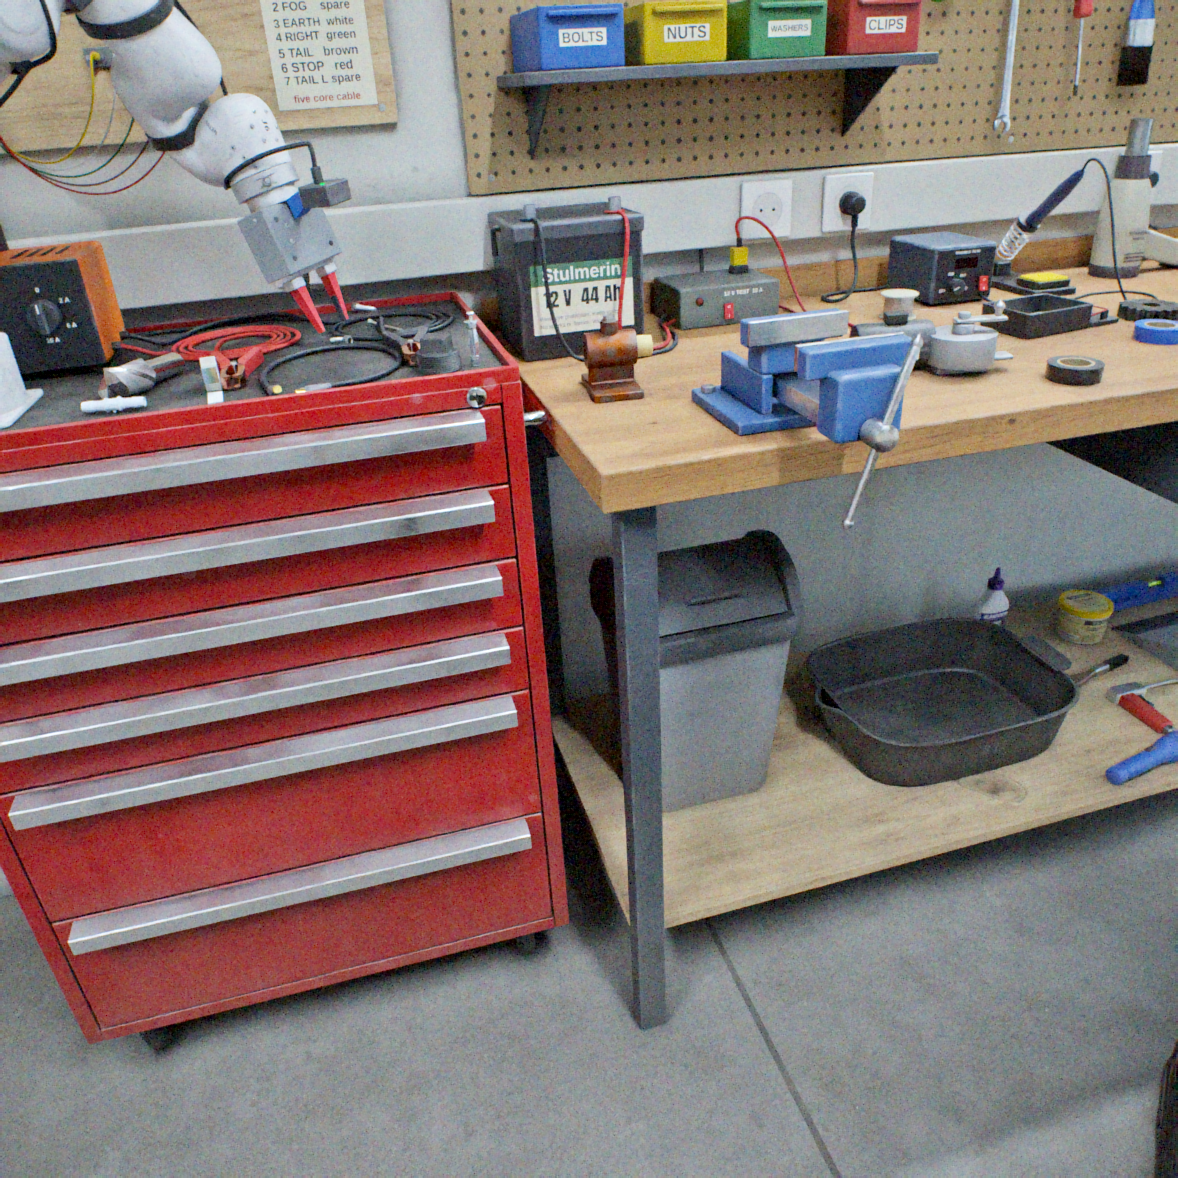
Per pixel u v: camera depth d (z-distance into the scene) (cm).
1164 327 122.9
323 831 120.1
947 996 139.7
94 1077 134.9
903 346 84.9
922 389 108.2
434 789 121.9
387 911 129.2
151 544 97.2
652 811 117.9
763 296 139.8
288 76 121.7
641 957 129.9
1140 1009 135.7
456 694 116.3
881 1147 120.4
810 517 178.5
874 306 146.6
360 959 131.9
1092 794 147.7
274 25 118.7
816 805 149.1
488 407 101.0
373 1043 137.9
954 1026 135.2
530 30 115.9
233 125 102.4
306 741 112.4
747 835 144.1
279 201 107.1
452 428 97.3
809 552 182.1
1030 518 193.8
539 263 121.9
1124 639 186.1
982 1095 125.8
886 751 147.4
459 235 134.1
